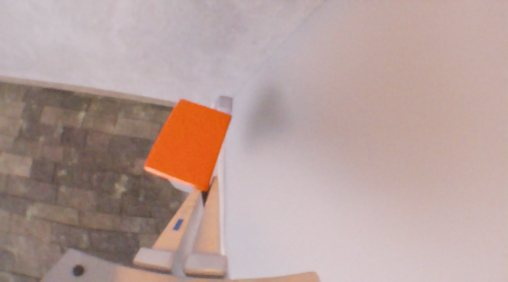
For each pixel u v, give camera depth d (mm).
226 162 407
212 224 99
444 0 57
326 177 160
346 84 150
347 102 148
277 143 241
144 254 65
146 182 1631
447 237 58
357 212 124
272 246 214
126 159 1572
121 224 1365
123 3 155
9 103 793
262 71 309
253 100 325
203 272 62
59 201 1041
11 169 743
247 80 362
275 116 254
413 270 70
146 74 312
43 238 815
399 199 95
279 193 221
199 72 327
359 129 135
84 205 1198
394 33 103
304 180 186
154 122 1840
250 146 311
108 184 1403
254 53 285
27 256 631
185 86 369
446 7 58
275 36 247
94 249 1118
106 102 1570
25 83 930
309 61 200
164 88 368
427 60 80
